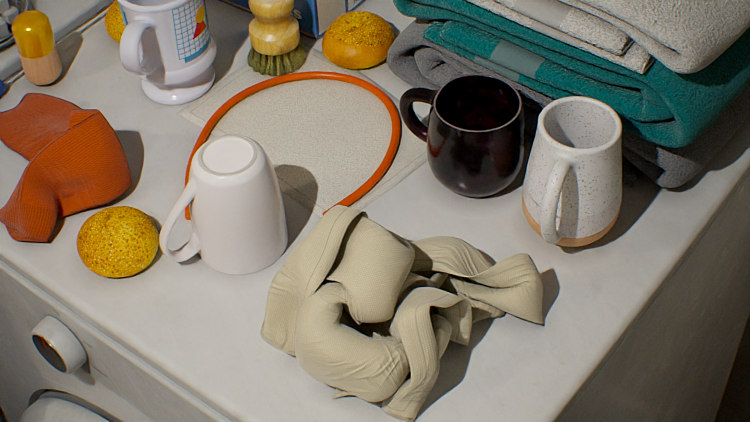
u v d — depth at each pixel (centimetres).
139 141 114.7
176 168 111.9
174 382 98.1
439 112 107.1
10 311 114.4
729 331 142.6
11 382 133.2
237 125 115.5
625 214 105.4
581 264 101.7
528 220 102.0
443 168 104.8
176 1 108.8
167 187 110.2
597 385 97.9
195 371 95.6
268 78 120.2
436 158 104.9
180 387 97.8
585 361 94.7
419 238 104.5
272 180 98.7
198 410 97.0
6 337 122.7
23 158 113.8
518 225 105.1
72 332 105.7
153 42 111.7
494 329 97.3
